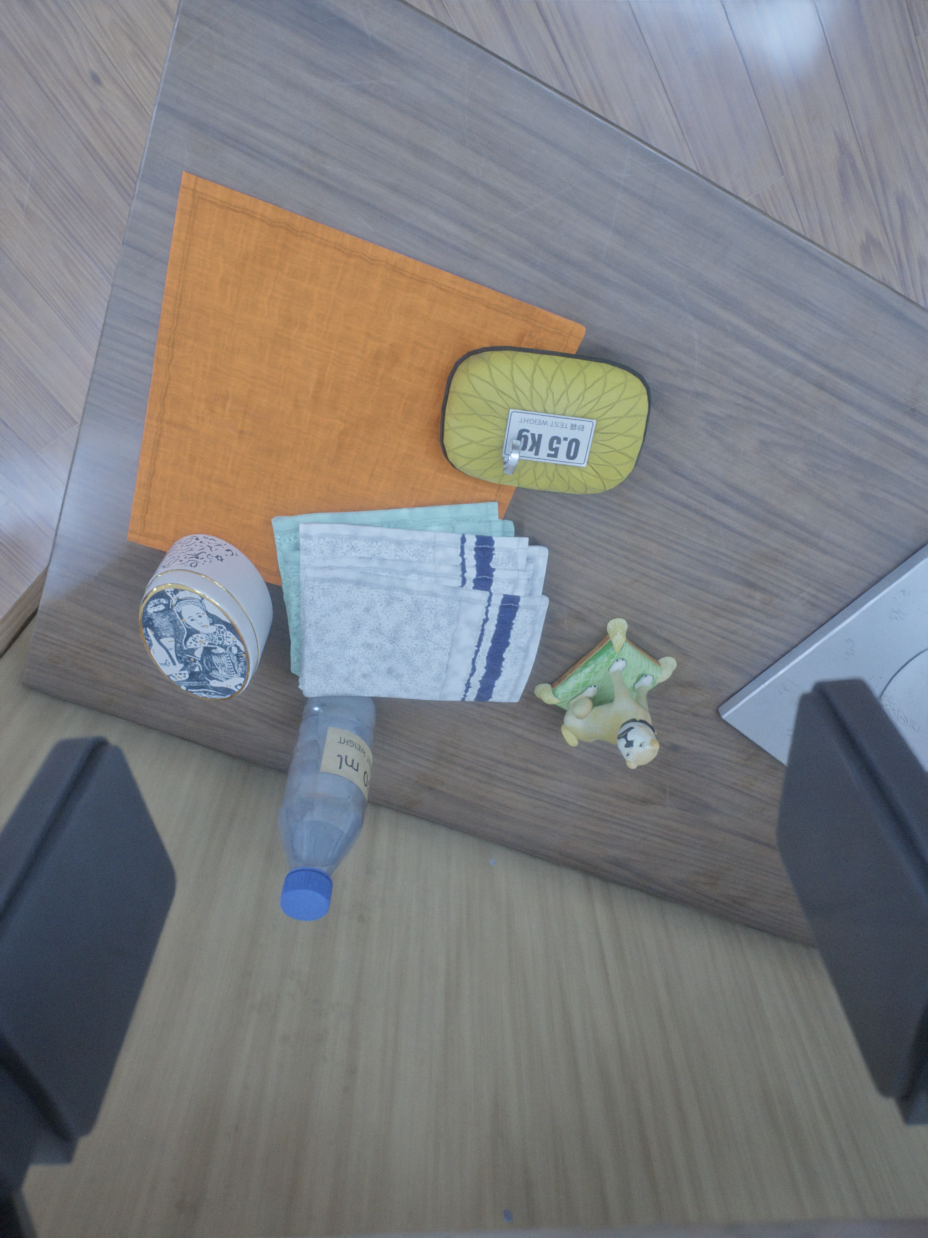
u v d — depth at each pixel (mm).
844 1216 655
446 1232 517
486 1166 561
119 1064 508
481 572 602
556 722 719
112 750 106
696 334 534
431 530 599
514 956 714
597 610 653
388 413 563
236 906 631
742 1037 758
